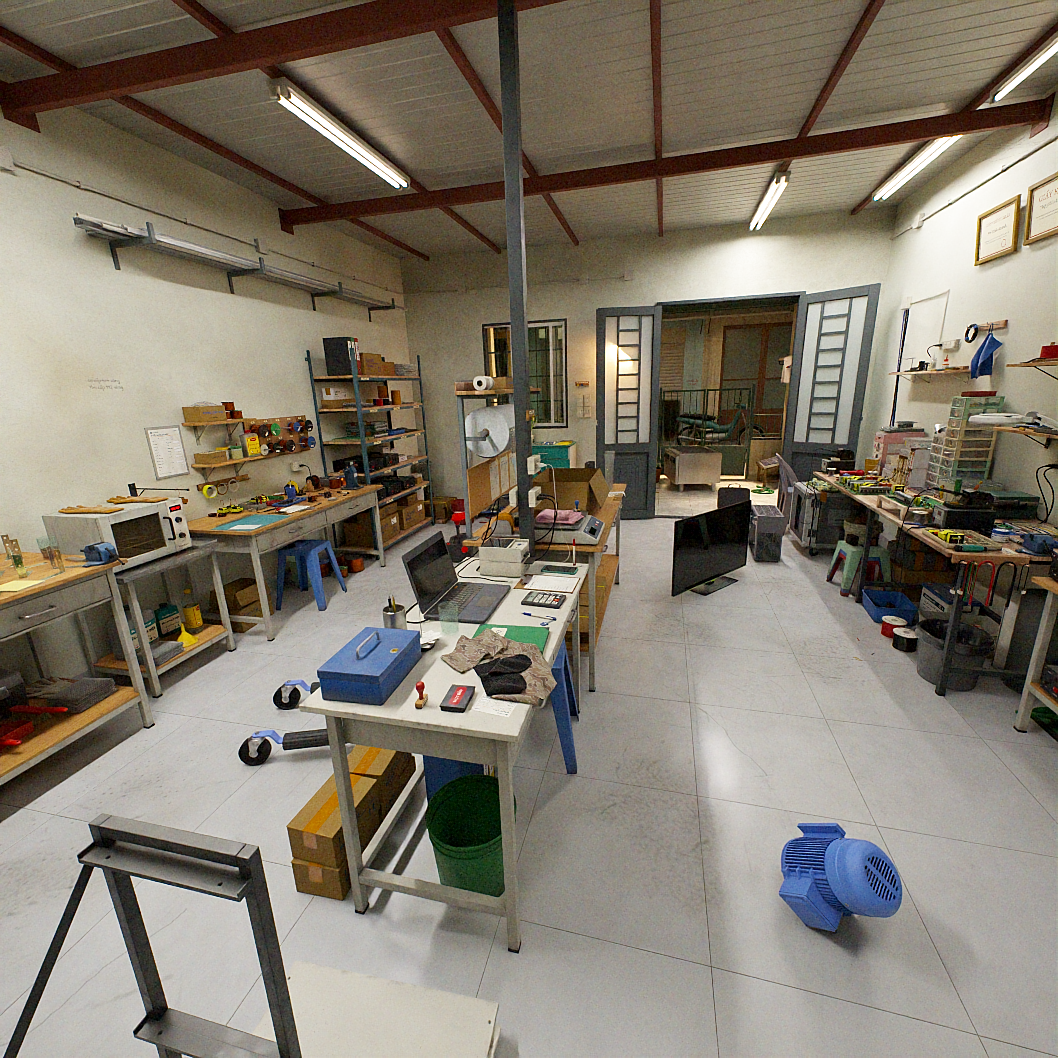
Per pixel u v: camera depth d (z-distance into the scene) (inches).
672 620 132.66
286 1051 32.88
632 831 70.97
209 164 131.41
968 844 67.89
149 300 120.57
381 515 195.01
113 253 112.27
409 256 225.83
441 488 255.87
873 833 69.74
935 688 100.97
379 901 62.64
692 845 68.60
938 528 104.34
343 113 109.05
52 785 83.81
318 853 62.01
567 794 77.65
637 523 224.92
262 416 154.86
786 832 70.17
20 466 97.84
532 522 92.76
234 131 115.55
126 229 106.62
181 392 129.00
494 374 336.55
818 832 61.59
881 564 140.54
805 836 62.88
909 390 167.19
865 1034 48.97
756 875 64.31
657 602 143.75
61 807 79.24
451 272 226.29
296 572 161.15
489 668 57.75
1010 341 119.90
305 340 172.12
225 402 137.48
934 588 128.24
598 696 101.51
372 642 57.60
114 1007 53.29
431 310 233.03
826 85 103.90
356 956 56.78
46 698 94.15
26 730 83.95
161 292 123.32
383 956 56.66
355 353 174.11
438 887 57.82
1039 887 62.25
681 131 121.72
